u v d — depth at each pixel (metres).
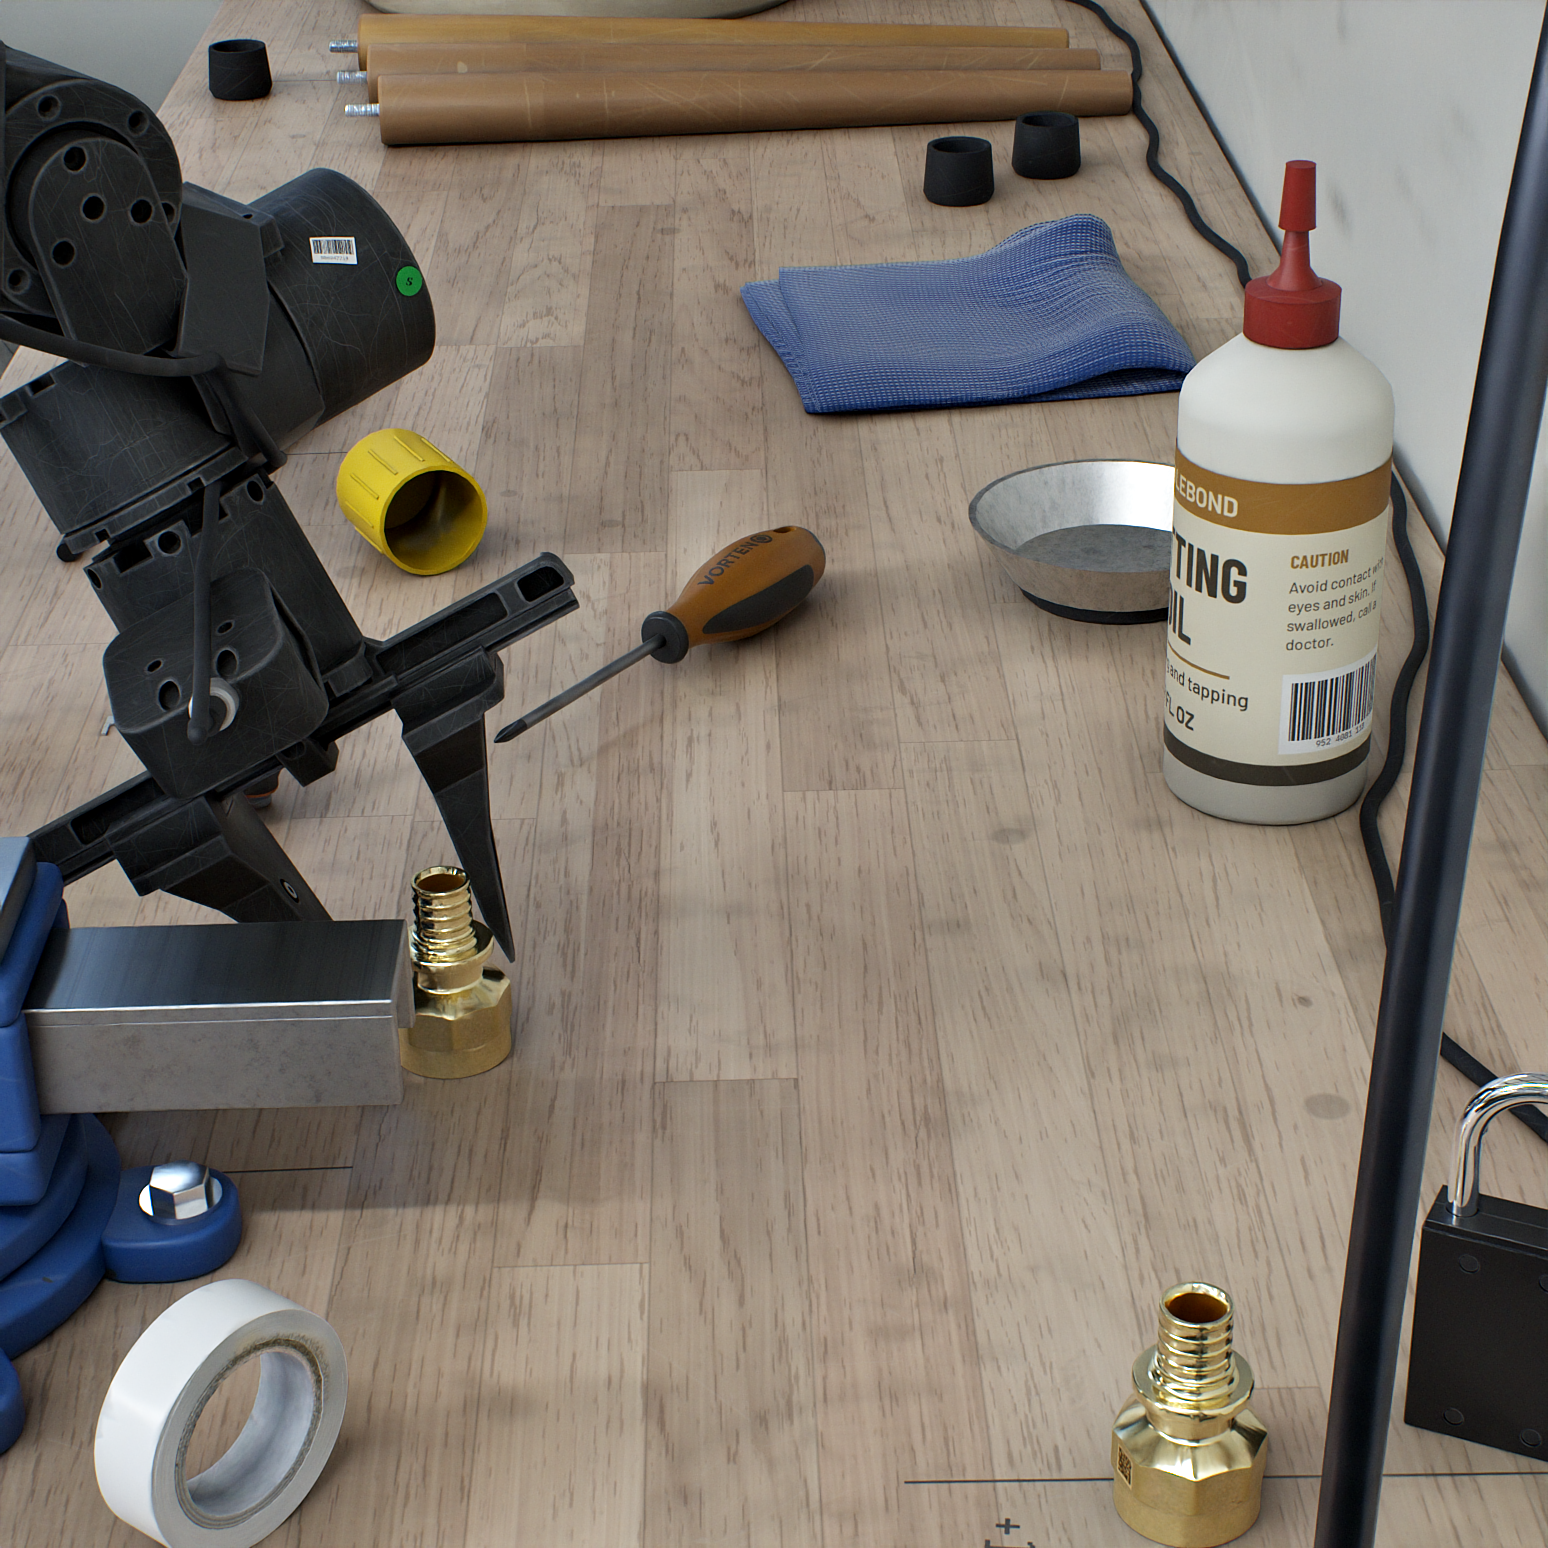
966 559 1.176
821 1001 0.890
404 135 1.690
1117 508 1.180
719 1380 0.736
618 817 0.993
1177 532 0.960
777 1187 0.807
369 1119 0.839
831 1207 0.799
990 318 1.402
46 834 0.847
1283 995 0.888
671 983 0.900
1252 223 1.550
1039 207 1.581
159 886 0.827
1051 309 1.401
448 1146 0.827
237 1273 0.778
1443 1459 0.706
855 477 1.253
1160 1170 0.811
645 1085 0.852
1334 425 0.919
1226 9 1.681
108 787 1.019
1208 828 0.979
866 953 0.914
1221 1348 0.668
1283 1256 0.776
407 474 1.149
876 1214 0.796
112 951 0.758
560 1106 0.843
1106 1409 0.724
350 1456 0.714
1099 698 1.065
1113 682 1.076
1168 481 1.175
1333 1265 0.773
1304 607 0.943
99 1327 0.759
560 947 0.920
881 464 1.265
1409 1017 0.523
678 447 1.286
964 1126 0.831
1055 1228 0.789
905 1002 0.889
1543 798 0.993
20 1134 0.735
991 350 1.361
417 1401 0.731
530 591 0.851
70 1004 0.736
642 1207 0.800
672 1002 0.891
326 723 0.836
